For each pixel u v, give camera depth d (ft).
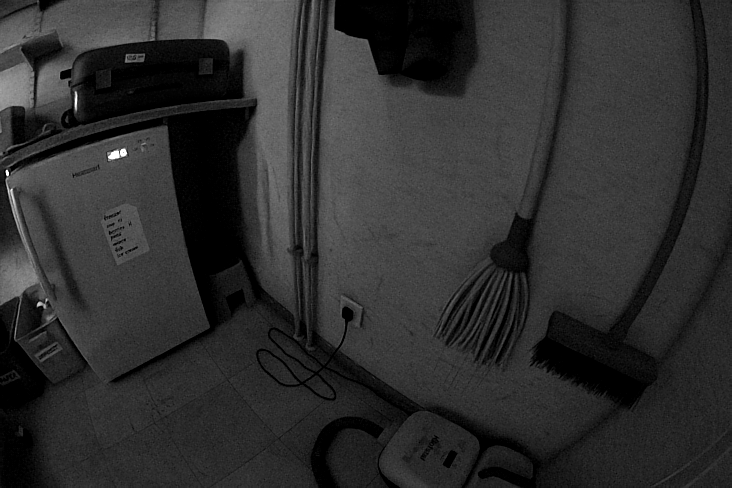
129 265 2.182
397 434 1.919
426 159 1.734
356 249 2.446
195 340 3.241
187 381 2.662
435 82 1.494
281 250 3.321
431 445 1.776
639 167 0.875
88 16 1.518
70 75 1.189
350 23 1.291
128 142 1.802
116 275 2.077
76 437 1.380
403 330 2.399
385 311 2.469
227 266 3.647
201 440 2.069
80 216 1.612
